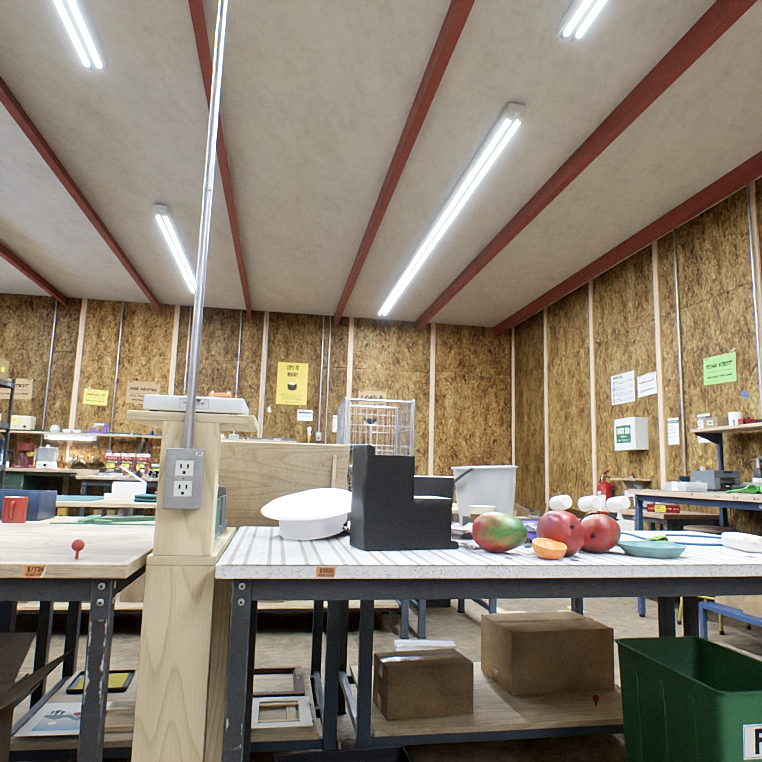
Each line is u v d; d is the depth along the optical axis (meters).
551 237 5.762
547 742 2.251
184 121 3.988
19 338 8.108
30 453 7.523
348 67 3.411
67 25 2.973
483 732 1.929
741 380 4.591
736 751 1.361
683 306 5.314
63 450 8.008
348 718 2.427
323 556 1.234
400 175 4.373
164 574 1.183
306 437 8.590
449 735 1.910
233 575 1.101
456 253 6.253
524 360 8.771
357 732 1.859
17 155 4.476
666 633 2.075
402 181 4.739
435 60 3.176
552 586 1.238
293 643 3.464
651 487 5.632
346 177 4.699
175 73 3.498
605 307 6.621
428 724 1.927
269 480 1.954
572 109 3.741
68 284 7.690
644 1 2.867
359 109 3.807
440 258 6.412
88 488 7.997
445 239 5.888
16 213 5.527
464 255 6.304
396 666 1.992
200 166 4.583
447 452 8.916
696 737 1.446
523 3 2.906
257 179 4.768
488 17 3.003
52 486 7.923
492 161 4.183
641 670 1.672
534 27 3.061
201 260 1.253
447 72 3.430
